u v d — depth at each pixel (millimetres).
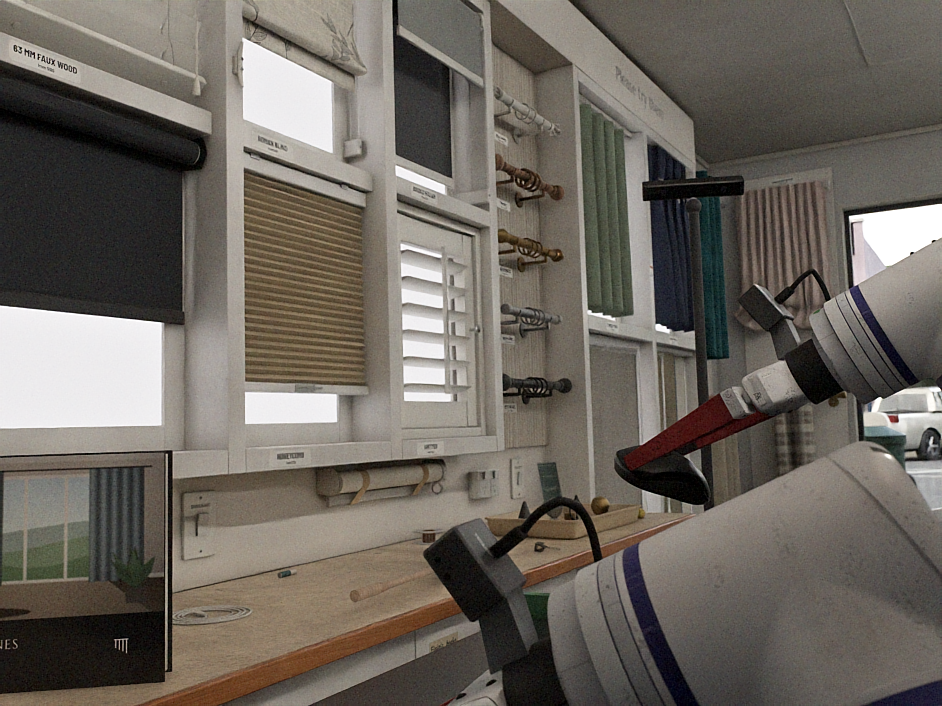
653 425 3279
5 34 1212
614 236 3056
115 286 1399
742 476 4563
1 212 1244
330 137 1930
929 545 343
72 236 1339
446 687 1057
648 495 3273
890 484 359
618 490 3022
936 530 346
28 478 965
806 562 359
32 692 945
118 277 1405
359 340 1889
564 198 2800
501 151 2637
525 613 446
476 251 2295
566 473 2739
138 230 1445
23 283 1265
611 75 3106
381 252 1903
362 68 1899
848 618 344
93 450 1361
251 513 1674
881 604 345
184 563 1529
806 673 344
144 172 1463
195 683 959
